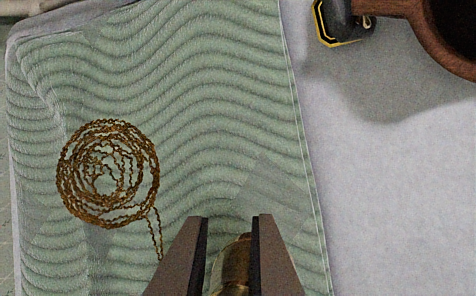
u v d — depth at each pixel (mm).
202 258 108
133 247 546
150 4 572
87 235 505
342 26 374
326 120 460
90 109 560
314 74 472
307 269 433
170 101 536
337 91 457
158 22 557
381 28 436
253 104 475
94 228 521
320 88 467
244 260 128
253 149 472
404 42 424
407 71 421
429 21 271
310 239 433
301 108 476
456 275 389
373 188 430
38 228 613
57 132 623
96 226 526
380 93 432
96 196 141
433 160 404
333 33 378
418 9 252
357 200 437
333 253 446
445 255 394
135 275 541
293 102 458
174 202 523
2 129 812
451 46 353
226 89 494
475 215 384
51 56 542
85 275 585
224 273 125
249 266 121
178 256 103
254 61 476
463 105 395
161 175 535
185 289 92
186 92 525
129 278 542
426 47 248
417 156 411
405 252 411
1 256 770
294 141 449
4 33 849
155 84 548
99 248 523
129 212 554
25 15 838
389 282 417
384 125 428
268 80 467
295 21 484
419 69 415
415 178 411
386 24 434
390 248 418
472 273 383
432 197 402
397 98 424
